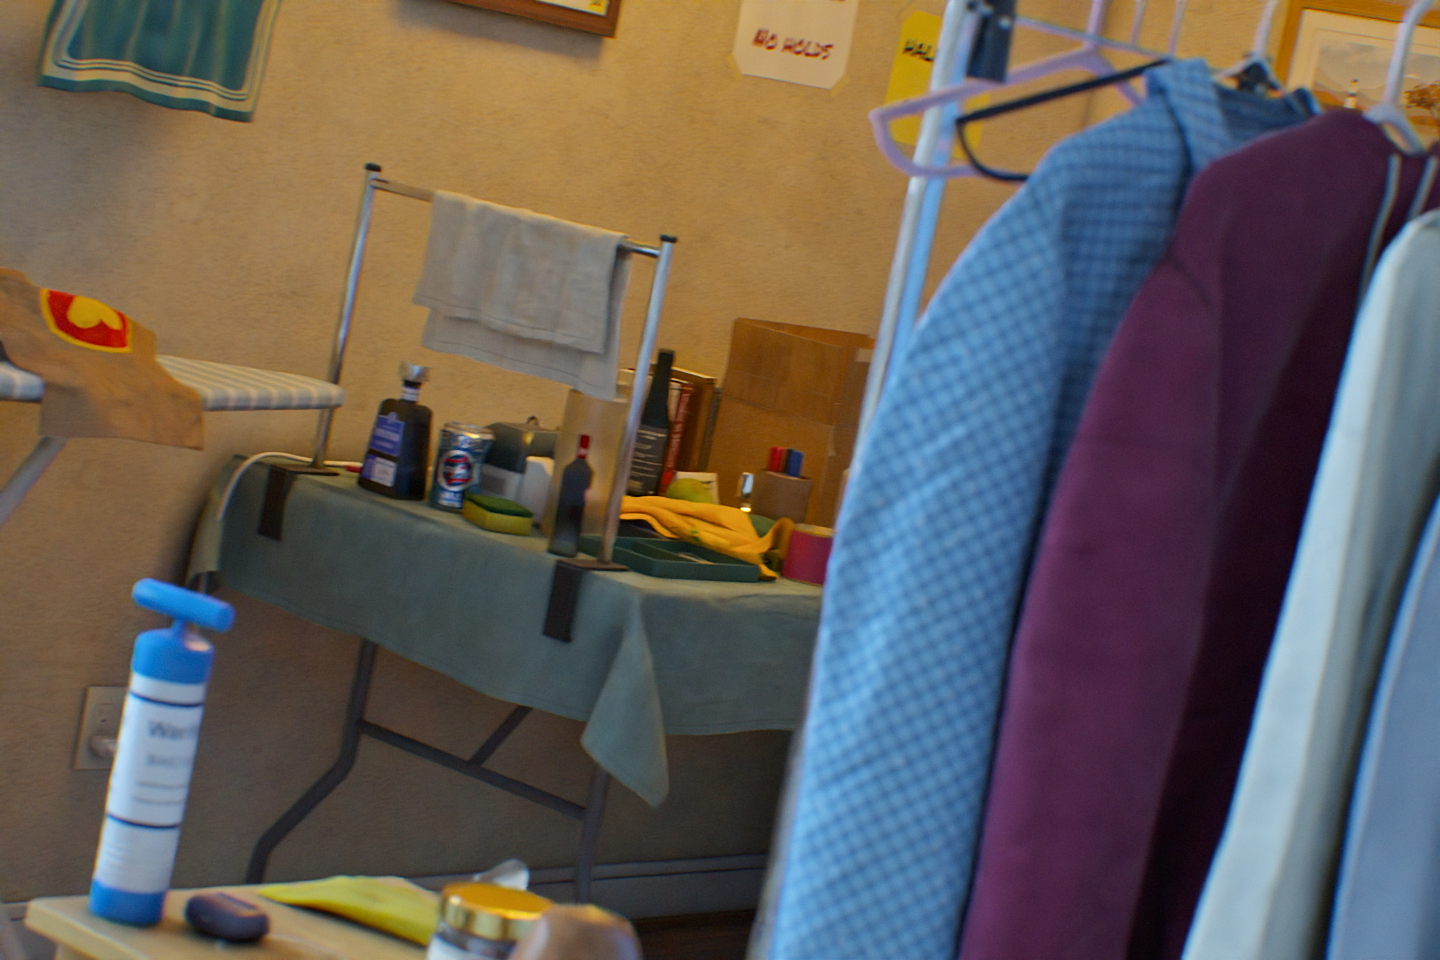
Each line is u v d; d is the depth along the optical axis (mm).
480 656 4216
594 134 4951
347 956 2547
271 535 4454
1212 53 5730
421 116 4679
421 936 2612
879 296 5557
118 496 4422
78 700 4451
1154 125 2021
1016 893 1923
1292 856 1796
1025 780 1916
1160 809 2078
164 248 4385
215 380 4100
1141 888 2082
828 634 1987
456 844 5079
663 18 5006
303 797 4622
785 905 2000
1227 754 2055
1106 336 2006
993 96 5668
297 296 4580
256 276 4516
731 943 5459
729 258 5247
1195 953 1830
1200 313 1886
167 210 4374
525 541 4256
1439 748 1758
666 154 5081
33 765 4418
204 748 4642
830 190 5397
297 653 4735
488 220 4292
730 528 4504
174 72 4201
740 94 5177
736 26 5134
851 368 4842
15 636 4346
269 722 4725
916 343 1969
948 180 5627
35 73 4166
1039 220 1954
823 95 5329
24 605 4345
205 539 4469
